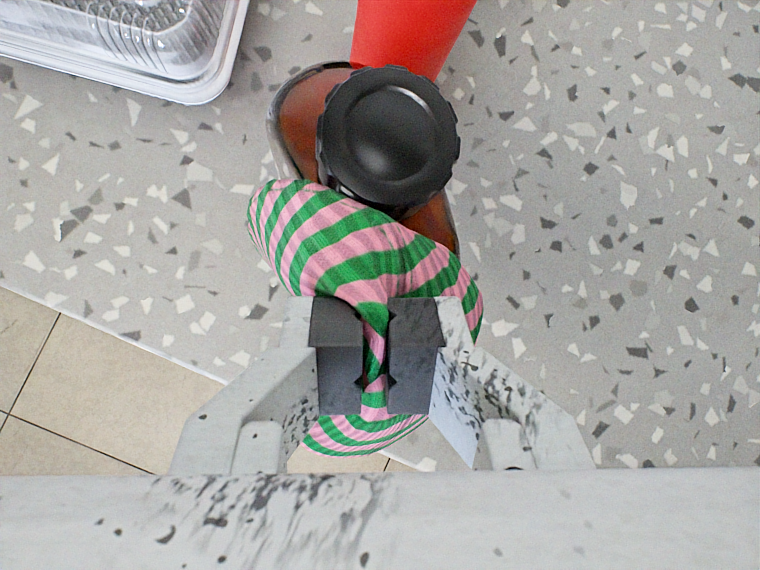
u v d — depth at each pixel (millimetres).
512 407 74
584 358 336
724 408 347
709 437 345
